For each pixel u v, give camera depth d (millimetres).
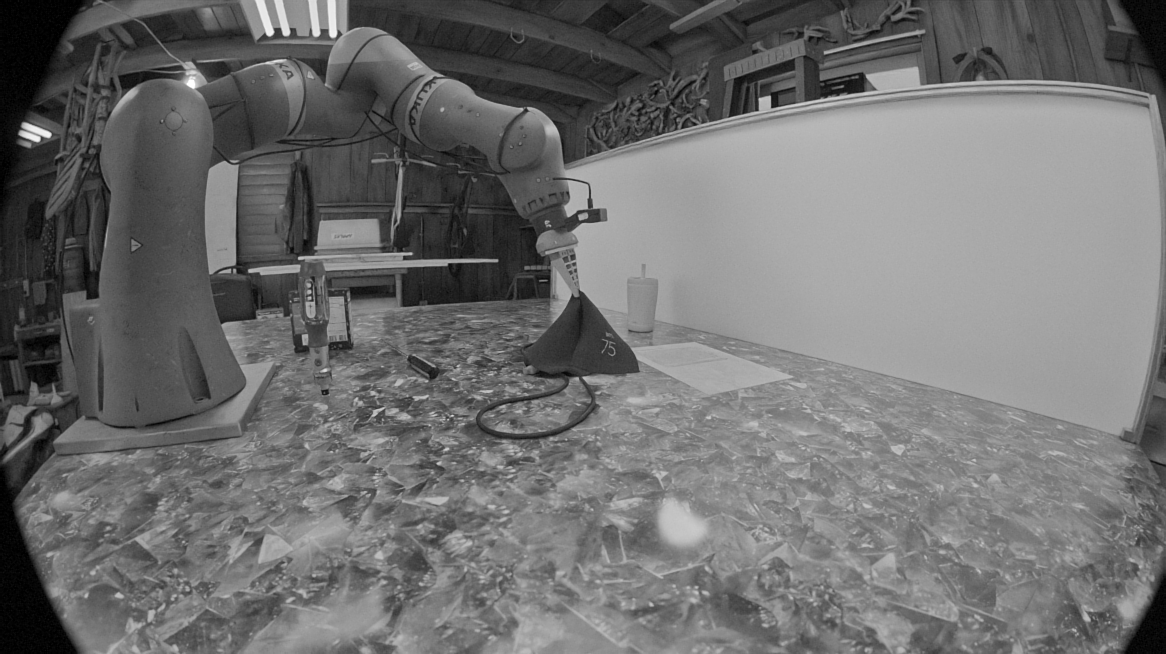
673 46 2584
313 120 511
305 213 3202
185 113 273
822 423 457
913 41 1234
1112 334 304
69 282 1625
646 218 1194
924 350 596
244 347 696
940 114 505
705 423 466
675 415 490
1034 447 325
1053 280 390
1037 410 421
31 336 1281
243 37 1624
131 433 252
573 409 502
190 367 342
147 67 1236
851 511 277
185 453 277
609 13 2333
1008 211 441
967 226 507
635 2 2213
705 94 2340
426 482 316
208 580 152
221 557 175
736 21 2034
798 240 798
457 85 577
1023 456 311
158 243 287
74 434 201
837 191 706
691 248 1060
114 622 80
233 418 342
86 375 244
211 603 137
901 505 274
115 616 84
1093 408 332
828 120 691
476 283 4518
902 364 633
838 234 719
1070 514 192
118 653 64
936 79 1203
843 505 286
